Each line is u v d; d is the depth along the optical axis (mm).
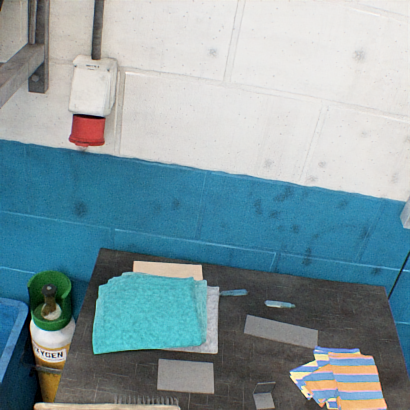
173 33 990
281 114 1086
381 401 1008
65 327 1408
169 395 986
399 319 1475
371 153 1129
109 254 1300
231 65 1029
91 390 967
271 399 1006
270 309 1223
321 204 1226
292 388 1038
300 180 1191
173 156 1169
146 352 1067
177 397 985
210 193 1227
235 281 1287
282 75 1031
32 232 1345
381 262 1331
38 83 1040
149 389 991
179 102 1085
